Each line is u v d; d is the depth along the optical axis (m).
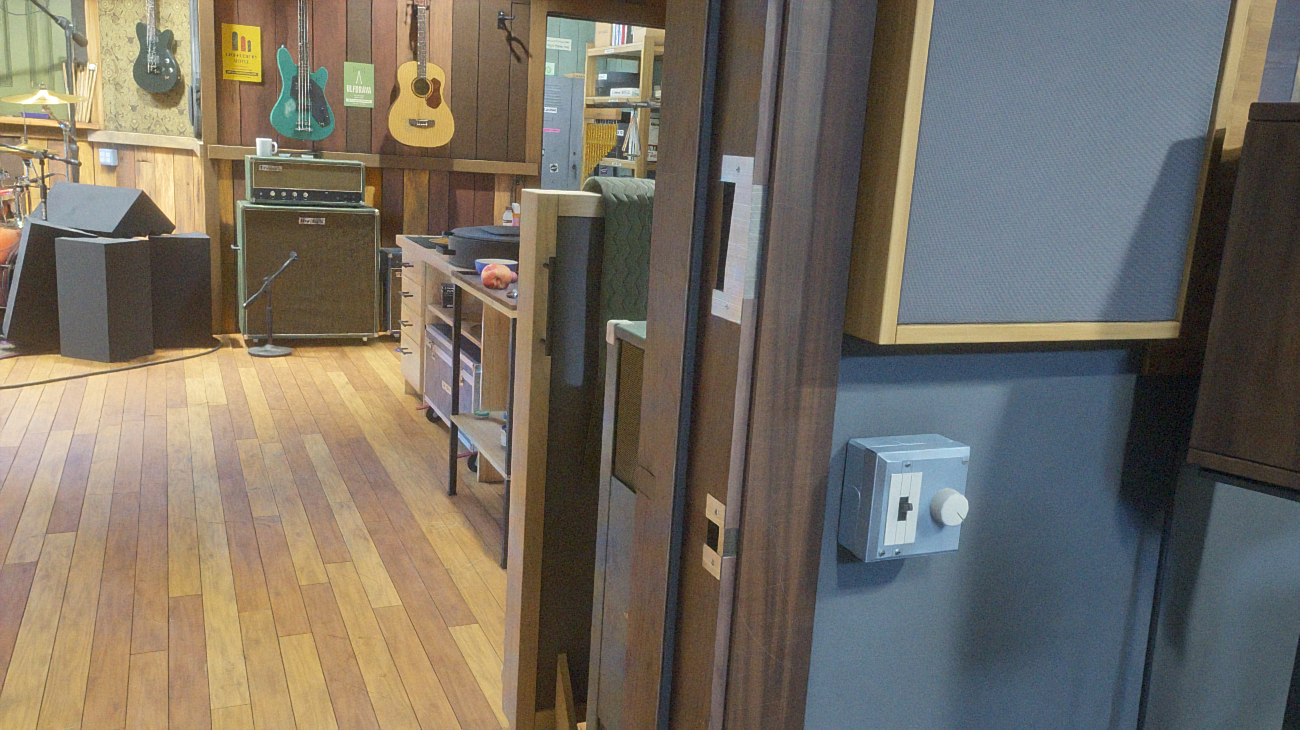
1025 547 1.111
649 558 1.114
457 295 3.767
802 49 0.879
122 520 3.494
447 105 6.717
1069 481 1.116
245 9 6.160
